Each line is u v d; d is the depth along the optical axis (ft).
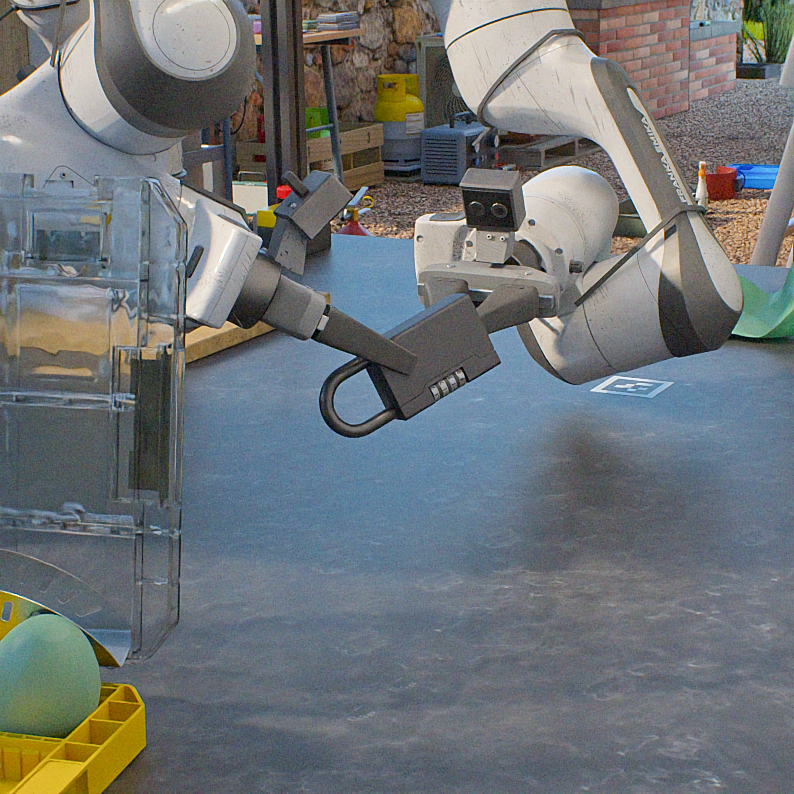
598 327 4.911
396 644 3.458
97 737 2.985
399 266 7.102
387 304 6.426
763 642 3.431
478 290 4.558
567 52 4.955
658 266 4.832
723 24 41.660
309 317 3.852
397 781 2.915
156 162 3.864
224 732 3.101
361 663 3.374
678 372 5.417
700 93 40.923
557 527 4.090
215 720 3.148
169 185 3.819
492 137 29.144
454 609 3.625
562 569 3.831
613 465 4.533
